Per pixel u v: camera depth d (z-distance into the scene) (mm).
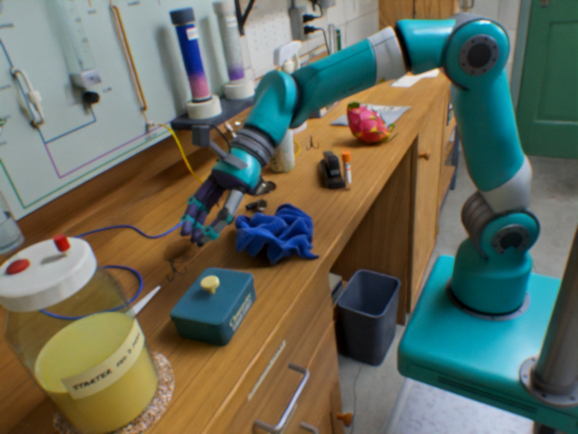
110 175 883
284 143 865
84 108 704
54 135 664
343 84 556
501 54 515
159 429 423
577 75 2383
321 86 558
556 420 596
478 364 646
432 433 1013
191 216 561
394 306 1461
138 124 812
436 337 703
